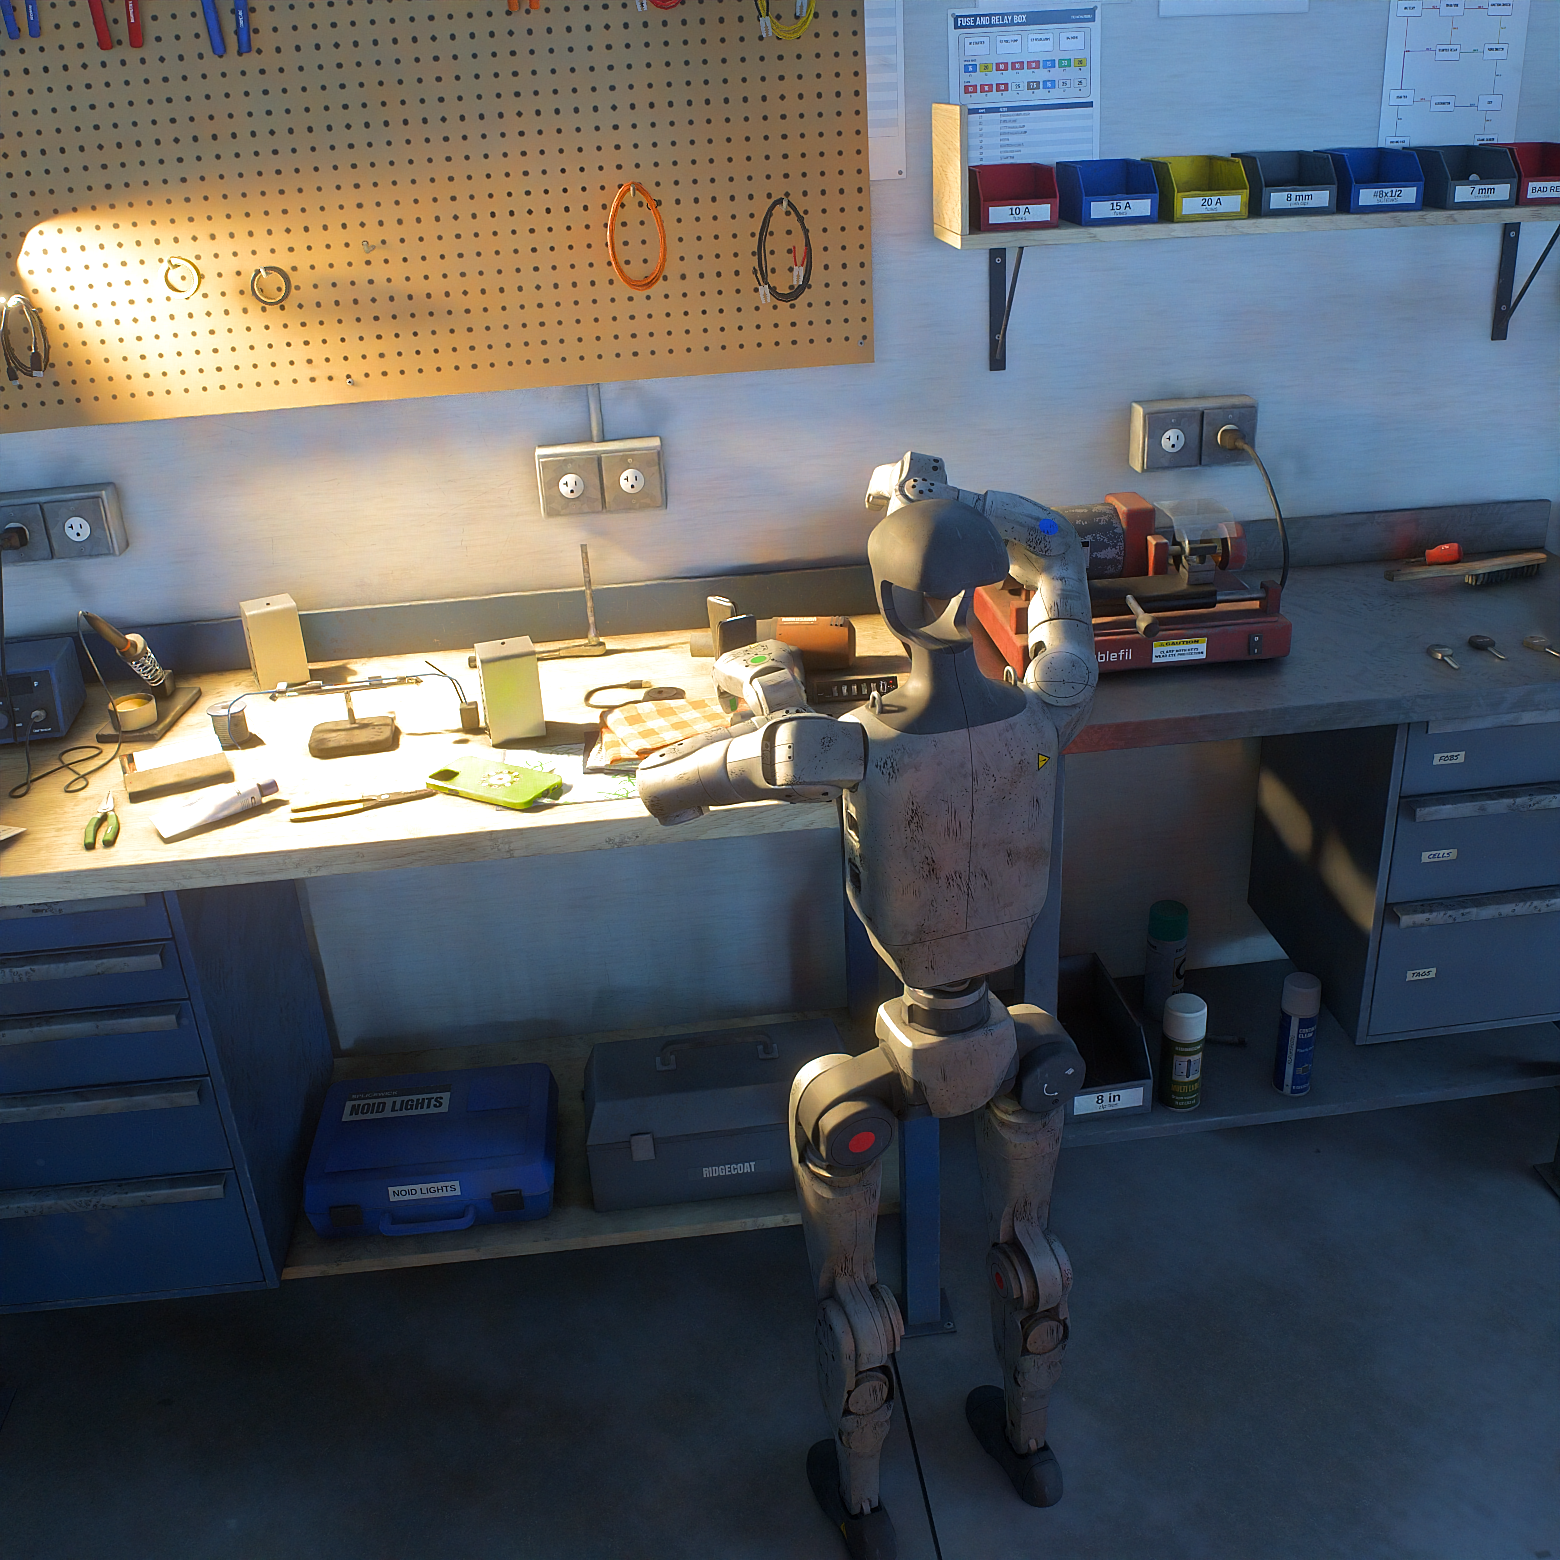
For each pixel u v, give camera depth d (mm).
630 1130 2195
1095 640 2055
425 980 2646
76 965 1850
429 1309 2358
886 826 1476
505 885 2585
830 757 1462
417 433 2256
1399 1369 2147
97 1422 2175
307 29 1980
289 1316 2356
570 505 2264
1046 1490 1969
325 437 2243
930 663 1468
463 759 1975
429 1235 2217
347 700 2074
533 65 2029
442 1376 2234
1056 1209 2492
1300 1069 2379
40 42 1948
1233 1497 1973
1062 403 2342
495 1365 2249
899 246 2218
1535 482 2480
